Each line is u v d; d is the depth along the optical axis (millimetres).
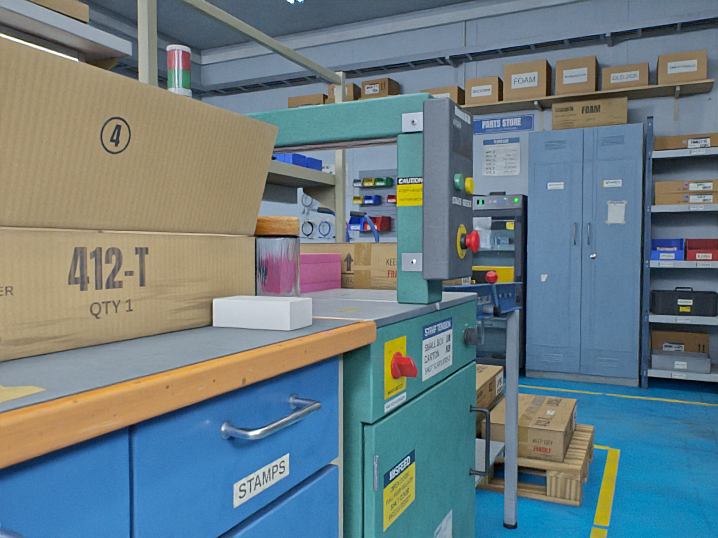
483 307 1709
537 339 4380
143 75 1444
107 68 1006
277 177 2111
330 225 5616
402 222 1064
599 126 4202
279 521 664
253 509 620
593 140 4164
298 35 5685
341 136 1111
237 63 6007
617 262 4126
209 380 508
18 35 875
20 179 519
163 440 502
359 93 5332
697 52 4027
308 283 1354
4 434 347
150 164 640
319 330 723
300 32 5675
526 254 4488
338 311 939
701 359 3932
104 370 485
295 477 693
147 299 667
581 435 2587
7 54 478
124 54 984
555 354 4328
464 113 1065
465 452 1274
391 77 5293
